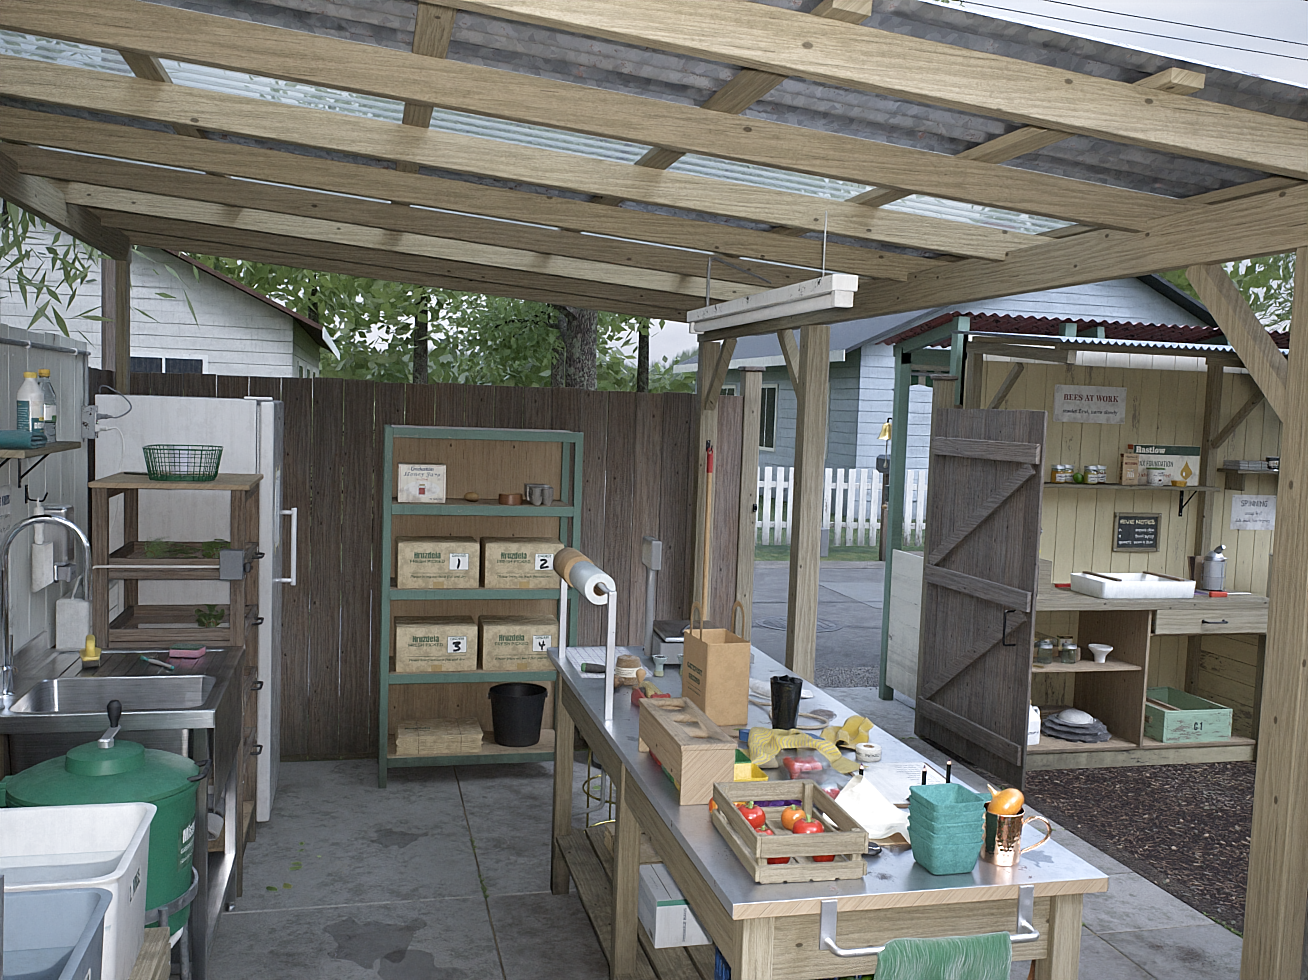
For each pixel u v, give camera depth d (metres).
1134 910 4.260
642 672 3.572
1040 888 2.242
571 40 2.053
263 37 2.050
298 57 2.066
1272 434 6.767
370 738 5.700
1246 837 5.049
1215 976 3.772
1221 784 5.800
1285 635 2.115
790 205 2.909
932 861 2.243
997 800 2.314
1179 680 6.754
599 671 3.815
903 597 7.017
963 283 3.276
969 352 6.234
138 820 2.612
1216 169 2.392
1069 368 6.408
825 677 7.816
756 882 2.187
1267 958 2.144
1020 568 5.486
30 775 2.772
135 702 3.486
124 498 4.377
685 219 3.432
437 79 2.127
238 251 5.282
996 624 5.673
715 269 4.058
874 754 2.971
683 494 5.983
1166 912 4.253
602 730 3.229
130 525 4.390
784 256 3.516
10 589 3.449
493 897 4.168
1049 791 5.594
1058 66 1.880
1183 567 6.702
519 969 3.647
